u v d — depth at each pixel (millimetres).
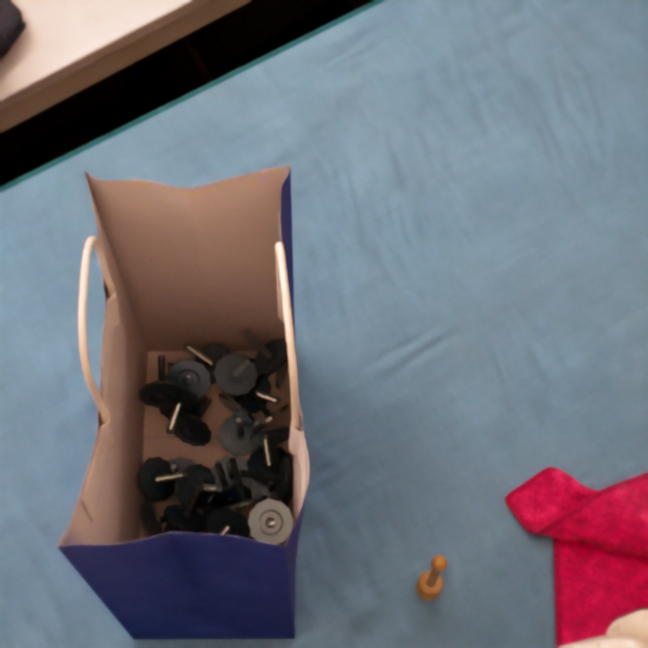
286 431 1047
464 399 1088
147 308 1007
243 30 2310
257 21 2318
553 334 1111
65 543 720
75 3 1250
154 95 2115
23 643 1008
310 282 1130
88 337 1109
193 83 1771
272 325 1049
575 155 1180
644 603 1018
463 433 1076
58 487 1057
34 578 1028
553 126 1192
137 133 1188
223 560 765
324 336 1110
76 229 1149
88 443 1072
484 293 1126
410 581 1028
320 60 1220
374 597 1023
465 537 1042
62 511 1050
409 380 1095
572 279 1132
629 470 1064
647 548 1017
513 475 1062
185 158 1178
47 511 1049
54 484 1058
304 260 1138
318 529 1044
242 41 2301
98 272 1133
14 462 1065
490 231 1150
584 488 1041
